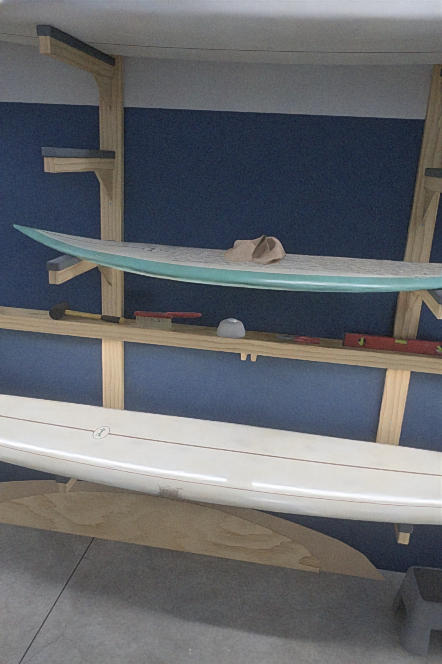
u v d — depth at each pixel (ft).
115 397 8.448
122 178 7.524
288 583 8.297
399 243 7.232
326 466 6.991
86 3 5.062
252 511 8.708
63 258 6.256
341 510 6.247
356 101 6.832
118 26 5.194
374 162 6.999
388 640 7.395
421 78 6.644
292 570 8.565
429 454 7.372
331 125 6.957
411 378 7.725
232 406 8.300
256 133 7.130
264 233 7.481
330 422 8.115
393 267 6.160
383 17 4.711
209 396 8.315
